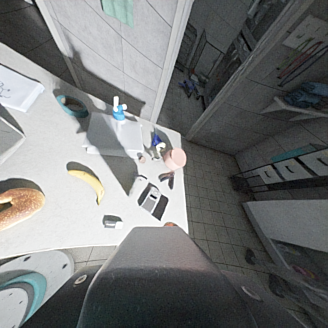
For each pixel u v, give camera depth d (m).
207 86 3.130
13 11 1.779
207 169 1.867
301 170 1.319
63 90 0.496
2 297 0.632
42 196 0.288
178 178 0.497
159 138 0.572
